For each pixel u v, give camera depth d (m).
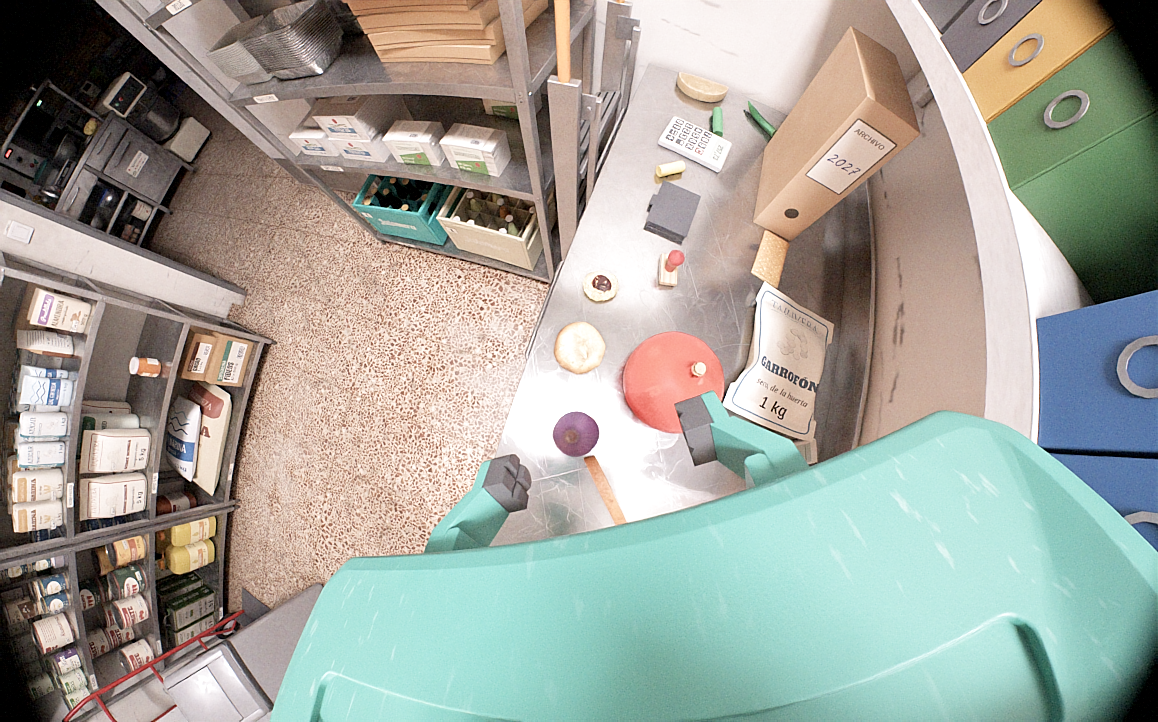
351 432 1.329
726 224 0.551
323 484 1.295
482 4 0.323
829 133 0.310
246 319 1.381
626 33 0.517
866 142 0.283
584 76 0.680
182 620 0.818
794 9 0.356
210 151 1.552
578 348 0.505
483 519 0.103
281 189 1.485
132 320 0.750
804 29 0.386
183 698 0.395
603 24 0.539
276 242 1.438
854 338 0.488
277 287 1.405
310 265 1.421
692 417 0.091
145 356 0.789
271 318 1.384
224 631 1.000
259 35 0.325
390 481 1.309
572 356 0.502
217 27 0.368
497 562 0.065
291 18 0.343
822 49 0.408
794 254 0.549
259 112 0.802
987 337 0.106
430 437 1.336
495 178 0.749
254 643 0.719
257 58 0.350
